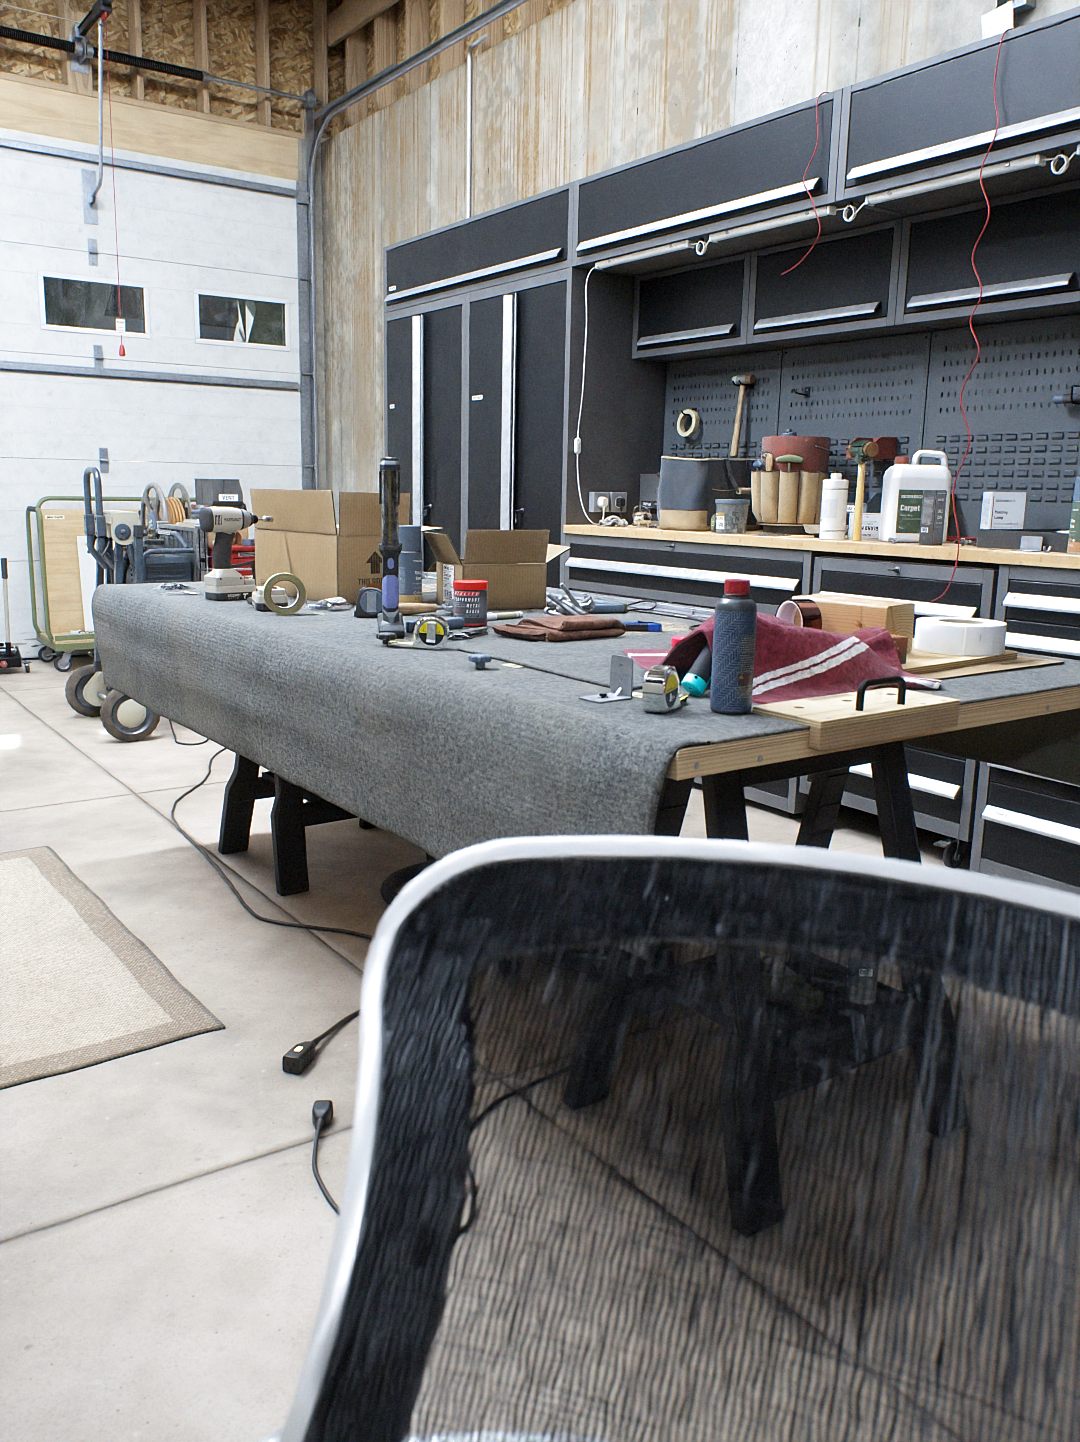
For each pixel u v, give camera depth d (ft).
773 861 1.934
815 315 12.921
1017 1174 1.565
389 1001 1.935
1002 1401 1.457
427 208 21.400
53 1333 4.851
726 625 4.929
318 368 25.604
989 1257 1.533
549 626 7.433
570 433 15.322
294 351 24.969
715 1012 1.819
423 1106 1.848
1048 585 9.881
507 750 5.209
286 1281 5.194
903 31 12.736
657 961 1.889
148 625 9.266
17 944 8.858
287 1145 6.263
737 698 4.976
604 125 17.043
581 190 14.578
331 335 25.227
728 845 1.973
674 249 13.393
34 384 22.126
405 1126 1.833
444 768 5.671
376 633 7.559
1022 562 10.013
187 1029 7.531
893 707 5.094
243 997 8.059
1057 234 10.600
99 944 8.887
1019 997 1.690
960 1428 1.462
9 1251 5.361
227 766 14.635
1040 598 9.908
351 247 24.054
